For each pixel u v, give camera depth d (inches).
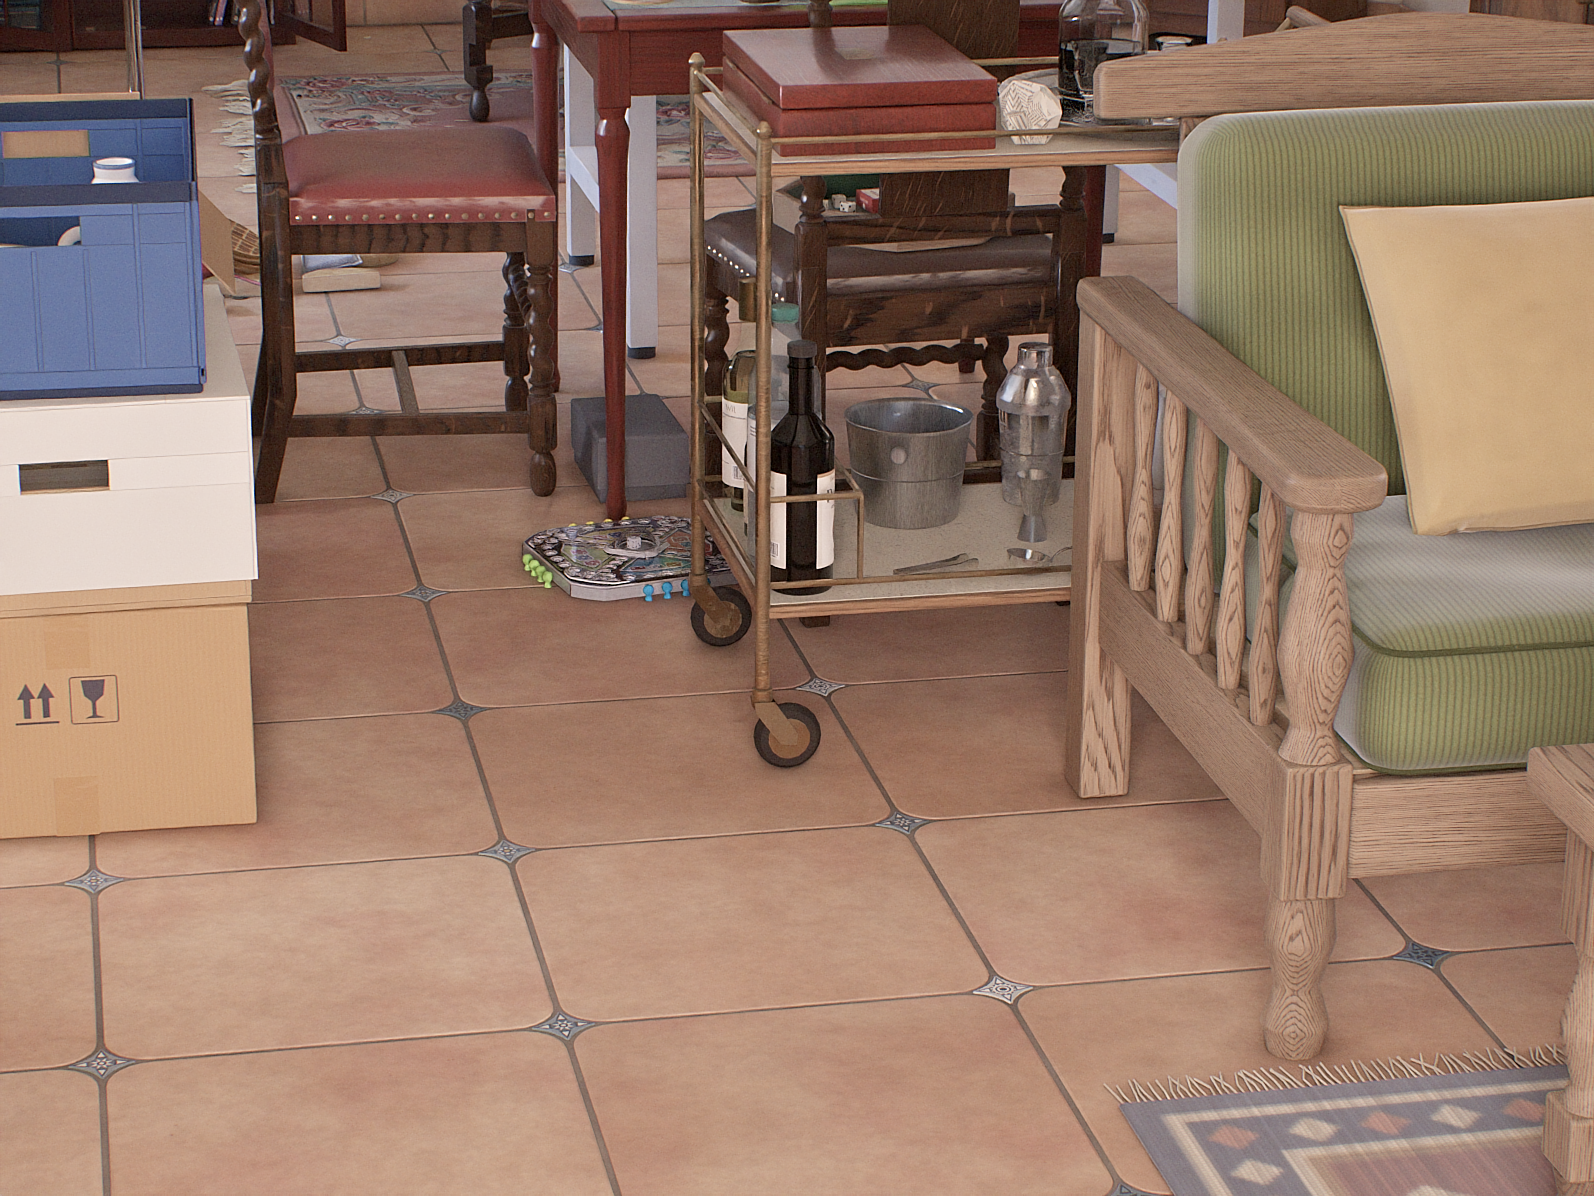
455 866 153.69
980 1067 135.71
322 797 161.05
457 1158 128.51
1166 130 158.71
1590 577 138.90
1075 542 159.41
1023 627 183.64
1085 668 159.33
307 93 315.49
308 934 146.89
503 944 146.07
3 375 150.31
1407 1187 126.48
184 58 335.01
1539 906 150.42
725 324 194.11
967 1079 134.75
